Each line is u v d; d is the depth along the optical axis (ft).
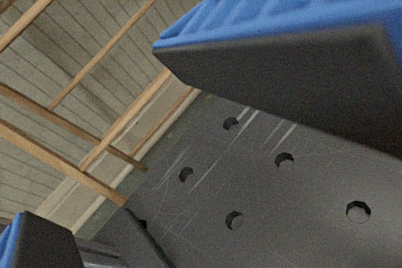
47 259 0.176
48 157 1.682
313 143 0.660
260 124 0.735
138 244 0.671
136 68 3.448
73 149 3.414
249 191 0.667
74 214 3.786
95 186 1.894
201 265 0.634
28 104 2.093
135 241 0.678
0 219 0.460
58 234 0.211
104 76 3.238
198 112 3.993
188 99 4.102
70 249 0.204
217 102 0.821
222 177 0.710
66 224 3.778
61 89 3.004
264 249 0.599
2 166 2.985
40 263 0.169
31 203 3.392
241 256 0.610
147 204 0.758
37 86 2.843
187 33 0.183
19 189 3.218
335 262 0.541
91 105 3.300
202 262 0.636
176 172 0.768
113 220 0.728
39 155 1.653
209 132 0.785
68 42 2.837
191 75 0.206
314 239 0.572
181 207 0.716
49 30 2.686
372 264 0.518
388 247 0.520
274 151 0.688
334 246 0.553
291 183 0.638
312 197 0.608
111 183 3.939
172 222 0.707
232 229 0.680
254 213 0.640
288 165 0.701
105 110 3.444
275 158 0.679
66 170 1.761
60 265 0.180
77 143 3.411
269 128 0.720
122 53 3.247
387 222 0.537
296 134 0.686
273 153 0.686
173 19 3.460
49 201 3.493
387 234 0.529
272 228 0.611
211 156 0.749
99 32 2.981
